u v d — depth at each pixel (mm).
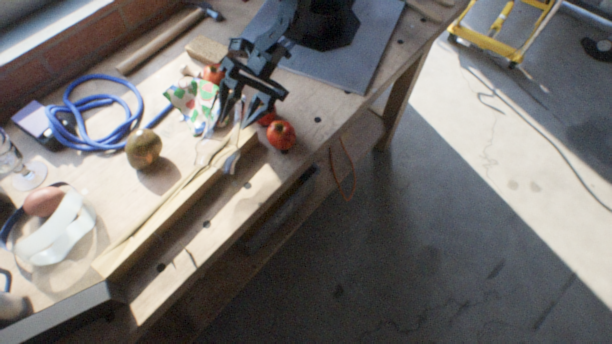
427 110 2007
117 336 657
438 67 2160
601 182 1810
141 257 725
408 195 1762
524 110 2016
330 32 983
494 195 1769
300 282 1562
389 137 1745
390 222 1696
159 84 936
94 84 933
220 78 882
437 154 1874
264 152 844
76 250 730
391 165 1840
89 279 703
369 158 1857
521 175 1823
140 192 792
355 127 1649
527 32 2311
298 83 944
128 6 948
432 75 2129
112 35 962
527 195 1771
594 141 1925
